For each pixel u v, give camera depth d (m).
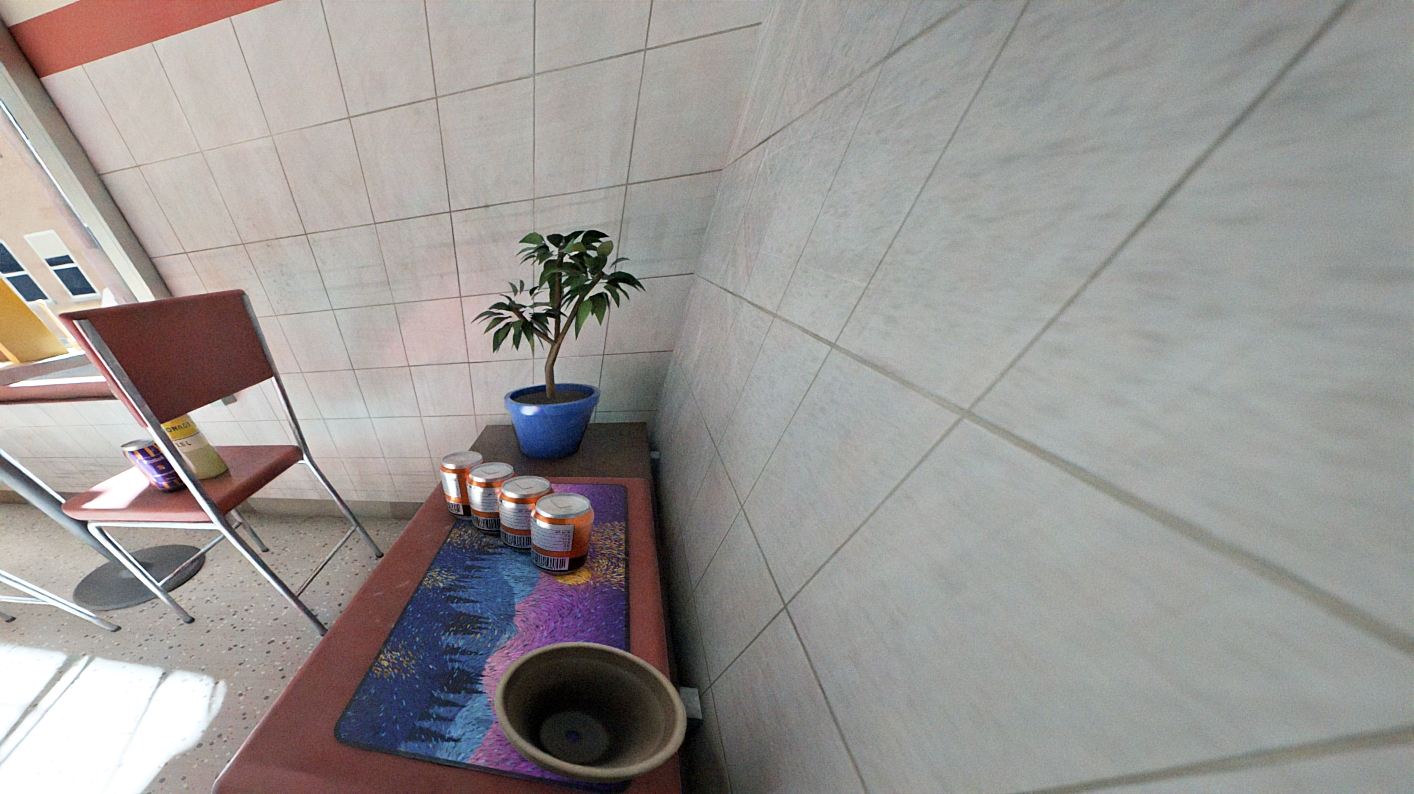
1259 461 0.085
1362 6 0.081
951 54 0.189
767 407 0.339
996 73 0.163
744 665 0.312
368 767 0.329
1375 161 0.077
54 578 1.408
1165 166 0.107
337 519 1.543
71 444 1.531
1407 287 0.072
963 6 0.186
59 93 0.729
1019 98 0.152
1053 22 0.143
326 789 0.319
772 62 0.461
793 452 0.284
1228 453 0.090
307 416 1.199
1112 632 0.104
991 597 0.136
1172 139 0.107
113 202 0.844
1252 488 0.086
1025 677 0.123
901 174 0.212
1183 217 0.102
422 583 0.507
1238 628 0.085
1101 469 0.112
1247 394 0.088
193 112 0.713
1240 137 0.095
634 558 0.508
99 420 1.394
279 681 0.948
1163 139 0.108
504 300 0.851
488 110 0.641
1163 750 0.093
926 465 0.170
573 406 0.733
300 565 1.321
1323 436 0.078
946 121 0.186
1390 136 0.076
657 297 0.793
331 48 0.623
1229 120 0.097
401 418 1.138
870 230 0.232
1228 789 0.083
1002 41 0.163
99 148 0.782
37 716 0.937
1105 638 0.106
